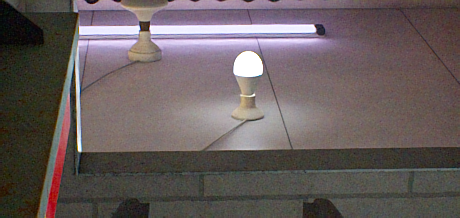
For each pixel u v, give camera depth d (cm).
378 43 487.0
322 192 267.2
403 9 539.7
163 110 407.2
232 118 400.1
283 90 428.6
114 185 263.9
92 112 404.8
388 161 270.4
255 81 396.5
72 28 100.8
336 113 405.6
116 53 470.9
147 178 263.9
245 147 374.7
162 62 459.9
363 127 392.7
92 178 263.2
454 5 543.8
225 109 408.7
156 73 446.6
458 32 503.7
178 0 535.8
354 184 267.1
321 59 465.2
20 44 96.1
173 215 266.5
